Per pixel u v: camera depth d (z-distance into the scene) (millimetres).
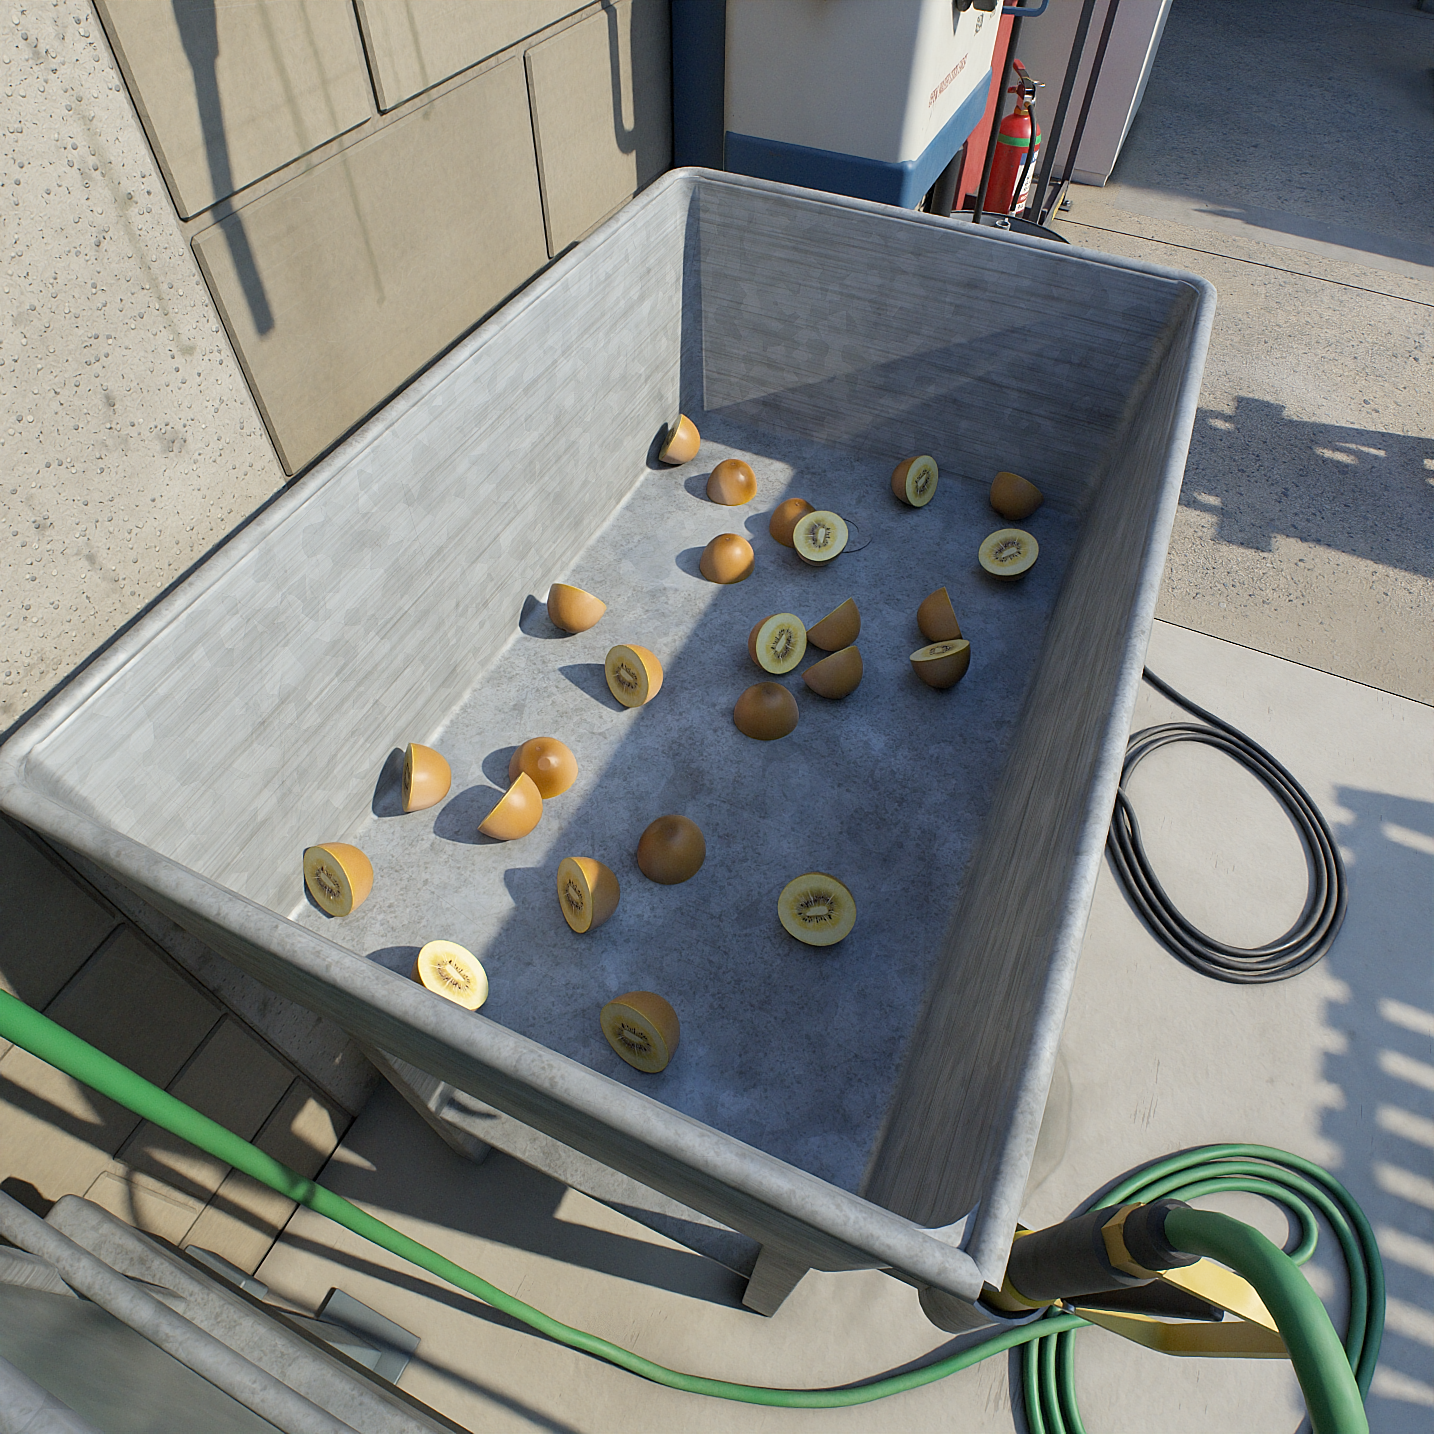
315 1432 401
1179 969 1322
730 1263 885
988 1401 1003
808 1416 994
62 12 449
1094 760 467
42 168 469
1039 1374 1019
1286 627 1749
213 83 541
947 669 796
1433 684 1665
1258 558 1869
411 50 671
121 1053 750
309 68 599
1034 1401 990
